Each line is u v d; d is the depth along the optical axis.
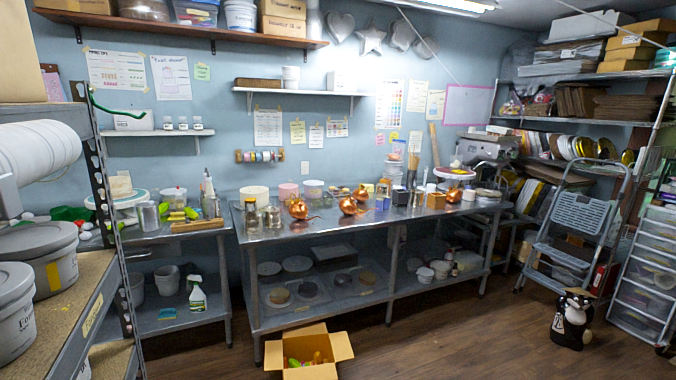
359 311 2.423
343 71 2.387
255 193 2.030
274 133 2.307
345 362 1.941
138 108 1.923
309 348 1.904
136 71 1.864
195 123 1.943
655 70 2.032
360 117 2.560
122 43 1.801
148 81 1.904
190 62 1.964
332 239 2.799
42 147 0.293
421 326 2.278
